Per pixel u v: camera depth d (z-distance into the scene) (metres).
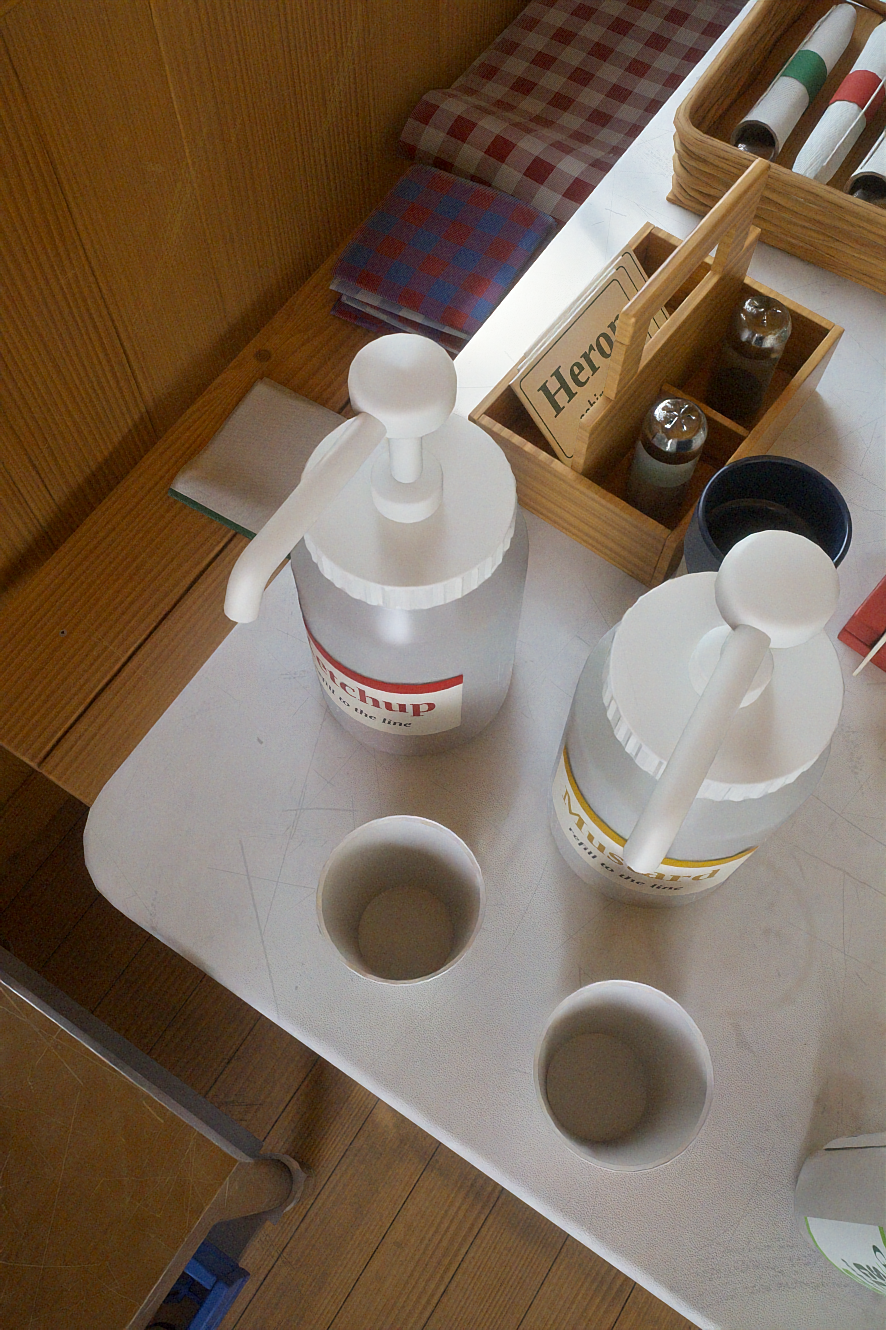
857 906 0.617
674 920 0.613
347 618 0.629
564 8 1.352
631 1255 0.545
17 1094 0.425
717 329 0.740
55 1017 0.450
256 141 1.061
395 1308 1.178
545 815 0.637
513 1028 0.589
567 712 0.663
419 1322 1.173
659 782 0.365
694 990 0.598
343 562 0.484
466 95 1.271
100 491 1.139
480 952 0.605
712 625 0.473
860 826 0.636
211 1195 0.411
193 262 1.074
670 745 0.450
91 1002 1.304
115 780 0.644
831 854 0.629
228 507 1.059
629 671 0.464
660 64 1.314
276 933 0.608
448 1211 1.217
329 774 0.646
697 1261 0.545
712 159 0.771
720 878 0.564
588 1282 1.190
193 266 1.077
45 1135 0.419
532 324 0.785
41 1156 0.416
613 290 0.718
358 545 0.488
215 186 1.043
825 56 0.851
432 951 0.599
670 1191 0.557
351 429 0.417
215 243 1.089
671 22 1.340
